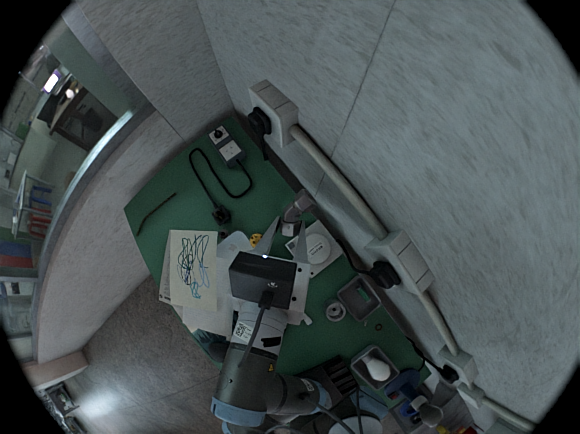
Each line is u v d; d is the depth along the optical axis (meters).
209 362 1.085
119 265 0.748
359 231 0.366
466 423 0.274
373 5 0.061
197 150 0.506
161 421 0.881
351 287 0.458
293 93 0.224
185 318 0.427
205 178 0.493
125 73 0.231
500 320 0.112
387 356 0.429
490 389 0.144
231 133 0.517
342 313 0.404
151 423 0.845
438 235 0.165
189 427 0.912
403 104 0.110
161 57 0.246
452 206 0.128
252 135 0.621
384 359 0.423
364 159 0.203
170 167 0.496
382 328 0.444
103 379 0.885
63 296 0.410
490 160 0.075
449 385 0.401
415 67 0.080
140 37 0.164
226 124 0.522
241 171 0.499
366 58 0.104
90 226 0.422
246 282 0.184
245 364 0.164
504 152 0.062
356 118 0.166
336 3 0.075
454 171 0.108
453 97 0.073
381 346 0.435
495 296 0.114
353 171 0.242
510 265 0.088
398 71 0.092
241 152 0.471
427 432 0.290
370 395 0.243
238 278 0.183
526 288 0.073
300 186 0.536
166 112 0.391
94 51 0.113
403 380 0.391
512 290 0.090
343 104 0.166
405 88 0.099
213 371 1.073
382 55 0.091
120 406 0.823
